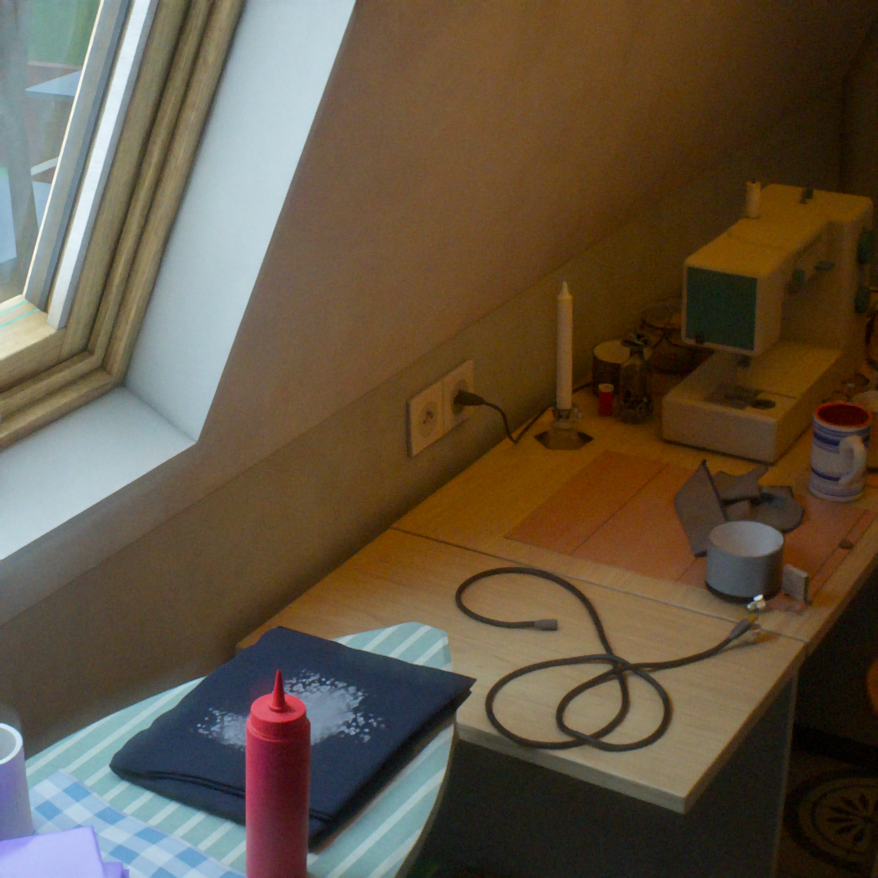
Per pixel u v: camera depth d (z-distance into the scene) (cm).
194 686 176.6
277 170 171.7
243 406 197.5
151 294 188.9
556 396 273.0
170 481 193.9
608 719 189.1
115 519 188.2
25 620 184.1
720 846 221.6
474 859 252.1
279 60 166.9
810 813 281.8
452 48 183.9
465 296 237.4
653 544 223.5
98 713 196.7
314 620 215.4
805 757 296.4
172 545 201.6
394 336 224.0
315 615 216.4
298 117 167.8
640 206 283.5
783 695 207.9
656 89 252.0
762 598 204.9
